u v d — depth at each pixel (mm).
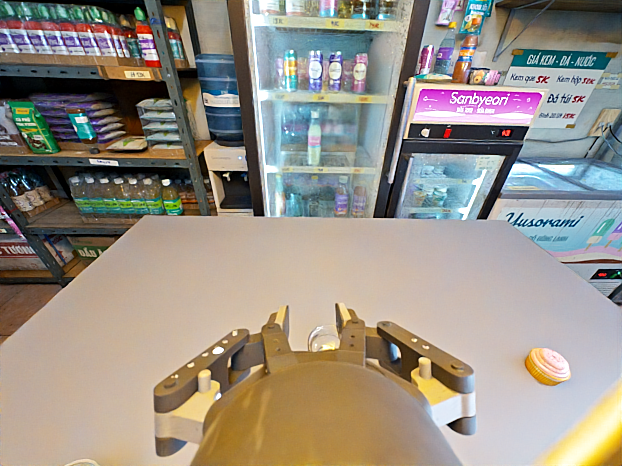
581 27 1258
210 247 788
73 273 1615
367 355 145
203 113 1419
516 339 544
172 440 93
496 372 483
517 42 1284
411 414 56
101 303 593
